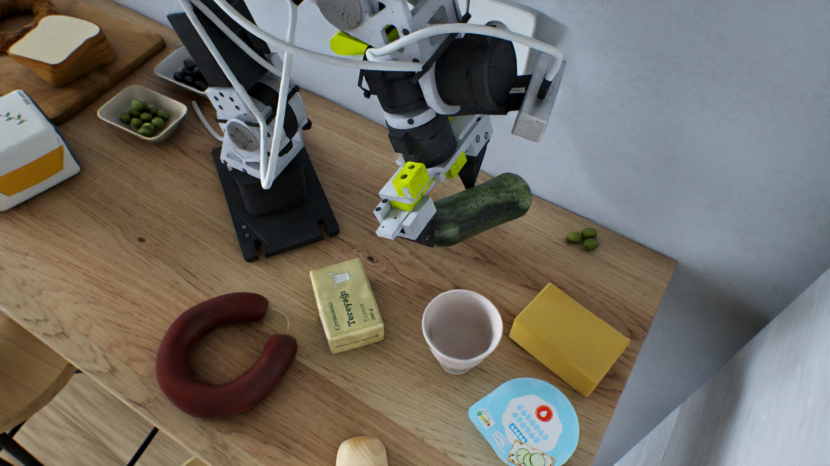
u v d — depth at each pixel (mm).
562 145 742
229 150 724
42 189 799
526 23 633
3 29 998
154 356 671
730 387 693
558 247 776
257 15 891
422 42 470
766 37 524
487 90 471
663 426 919
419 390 655
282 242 757
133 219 787
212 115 910
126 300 713
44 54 879
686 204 701
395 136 555
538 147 766
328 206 794
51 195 808
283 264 750
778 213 641
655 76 608
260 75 653
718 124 607
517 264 758
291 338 657
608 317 715
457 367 615
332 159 860
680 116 625
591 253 771
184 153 861
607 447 1262
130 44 981
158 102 897
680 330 866
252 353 676
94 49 920
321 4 471
